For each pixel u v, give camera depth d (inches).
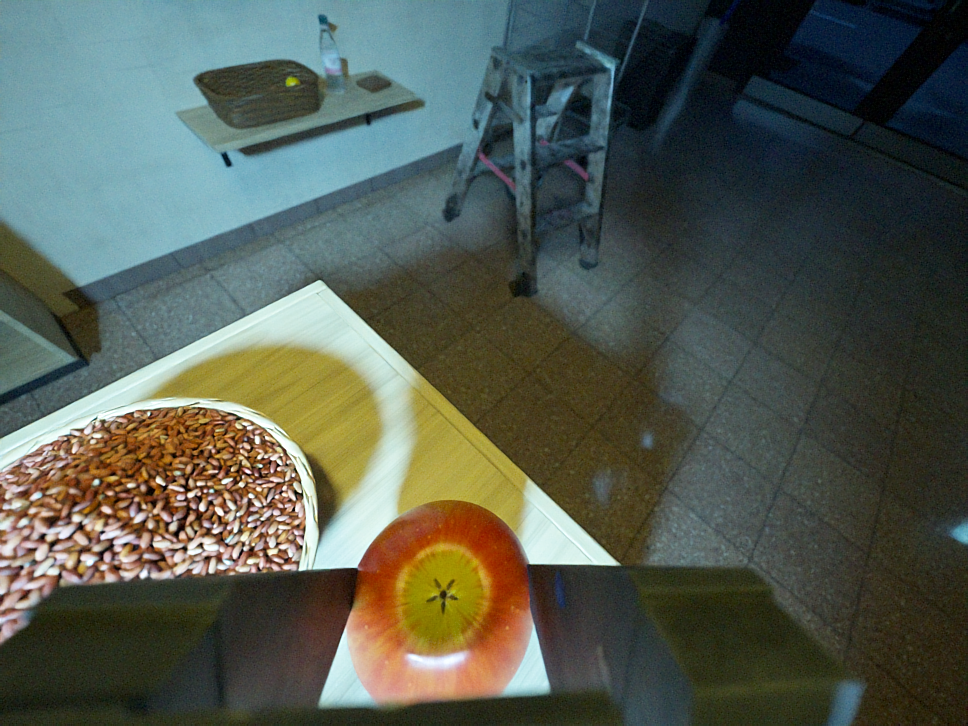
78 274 49.18
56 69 37.50
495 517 6.05
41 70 36.88
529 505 8.67
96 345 48.93
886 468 54.73
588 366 57.92
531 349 58.30
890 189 110.09
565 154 52.38
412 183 79.12
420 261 66.07
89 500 4.48
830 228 92.30
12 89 36.34
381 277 62.63
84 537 4.27
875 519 49.92
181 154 49.18
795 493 50.48
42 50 36.19
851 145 125.86
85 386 45.73
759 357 63.99
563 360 57.93
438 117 76.13
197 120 45.55
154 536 4.68
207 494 5.37
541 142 65.44
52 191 42.66
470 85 76.98
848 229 93.23
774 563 44.90
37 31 35.32
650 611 2.28
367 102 54.04
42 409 43.55
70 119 40.25
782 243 85.44
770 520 47.87
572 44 83.92
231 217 58.80
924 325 75.30
